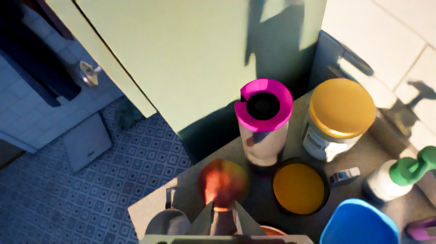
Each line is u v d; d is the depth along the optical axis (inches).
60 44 45.38
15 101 48.20
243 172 14.41
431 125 11.60
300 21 14.14
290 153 16.61
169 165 53.30
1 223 53.91
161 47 10.43
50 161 59.44
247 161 15.19
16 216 54.10
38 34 41.48
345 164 15.63
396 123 14.06
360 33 13.09
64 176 56.73
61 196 54.46
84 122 61.74
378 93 14.26
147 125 58.97
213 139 19.88
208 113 16.46
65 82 45.17
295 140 16.96
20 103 49.26
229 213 15.57
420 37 9.88
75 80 53.35
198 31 10.83
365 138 16.13
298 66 18.18
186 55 11.53
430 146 9.10
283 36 14.40
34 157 60.99
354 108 12.39
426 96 11.08
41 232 51.22
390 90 13.31
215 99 15.64
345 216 14.04
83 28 8.05
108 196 52.51
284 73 17.85
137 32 9.28
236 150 17.39
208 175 13.88
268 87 10.39
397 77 12.27
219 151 17.58
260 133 9.82
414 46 10.35
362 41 13.28
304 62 18.20
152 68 11.04
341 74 16.40
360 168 15.33
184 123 15.83
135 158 55.53
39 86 42.79
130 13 8.55
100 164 56.44
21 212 54.36
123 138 58.52
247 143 11.64
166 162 53.75
